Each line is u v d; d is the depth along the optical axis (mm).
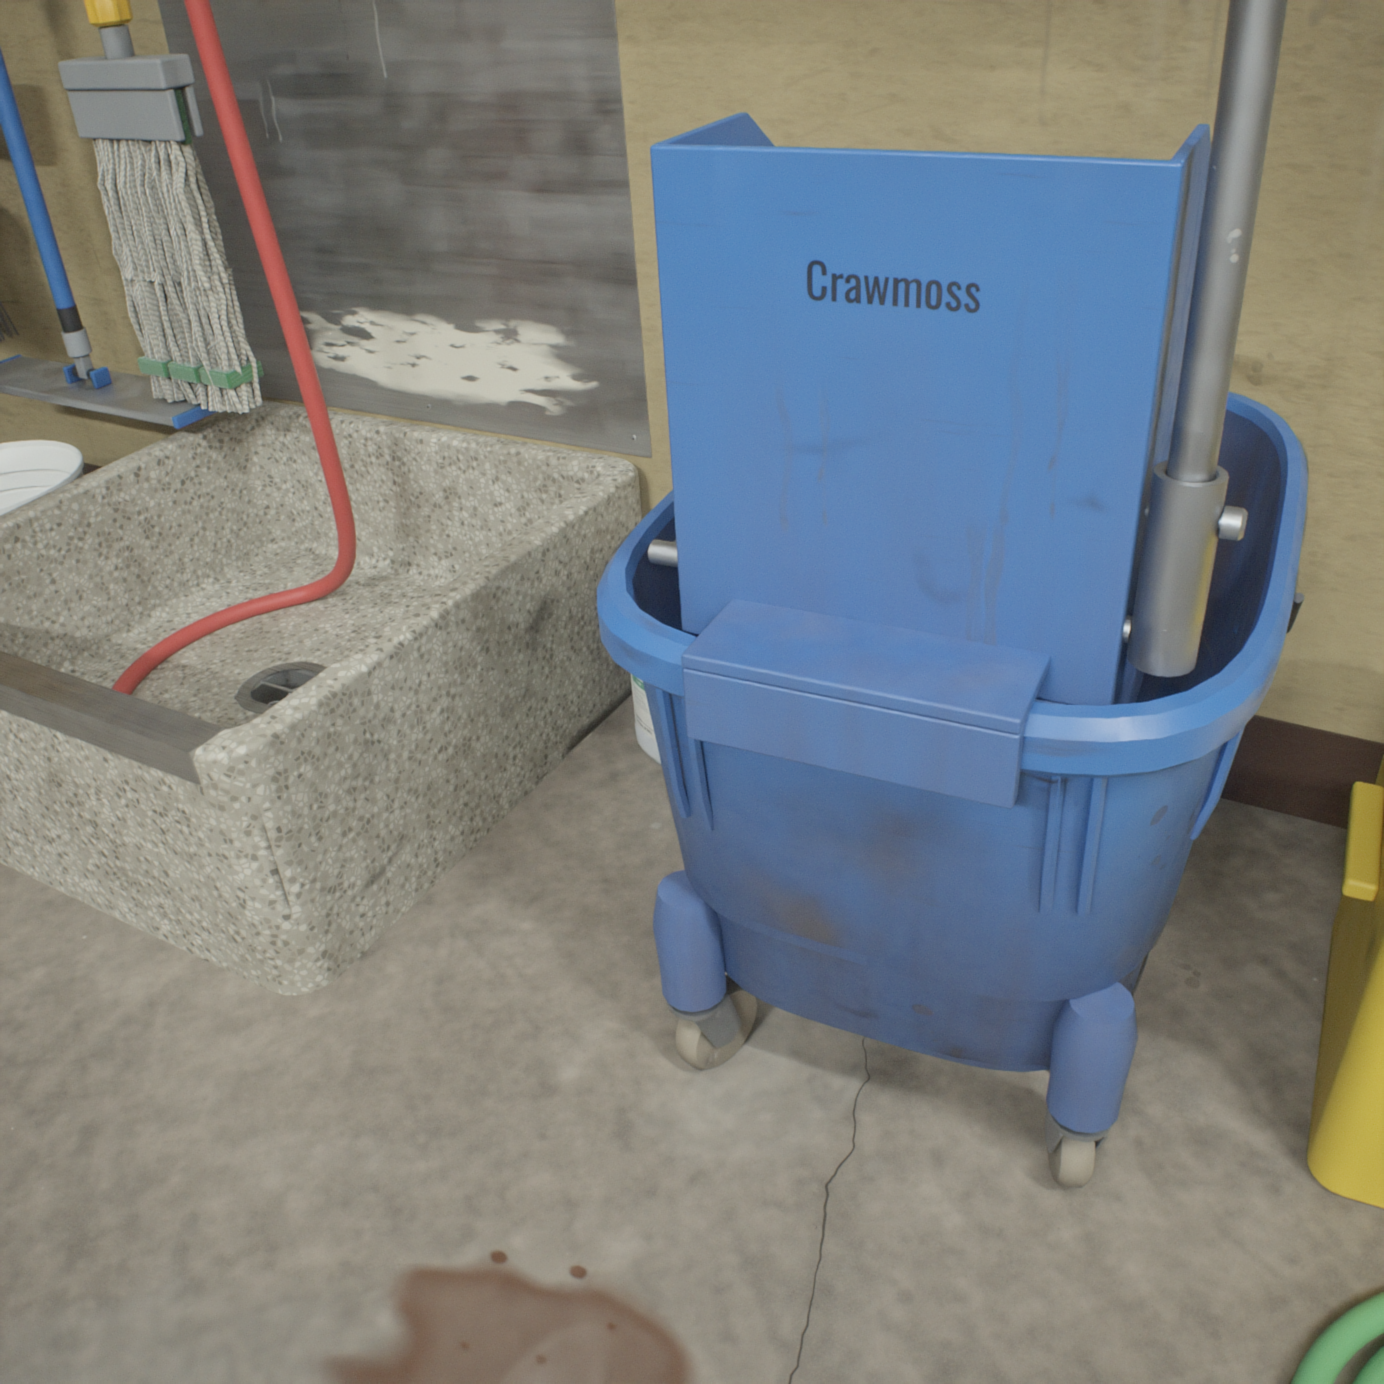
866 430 628
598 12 1132
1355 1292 792
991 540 629
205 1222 889
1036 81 985
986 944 745
